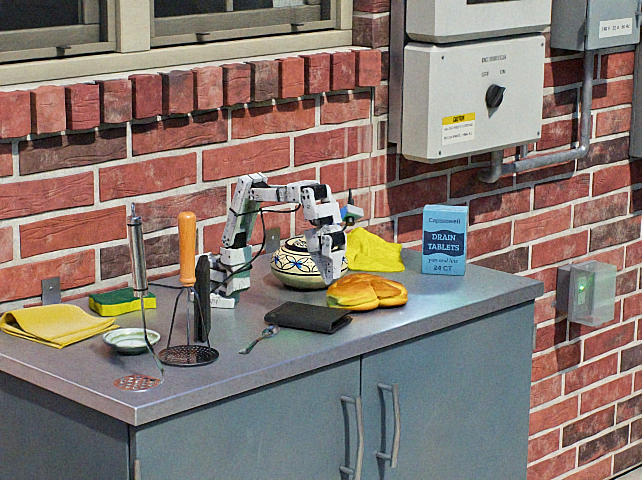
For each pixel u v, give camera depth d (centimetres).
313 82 317.4
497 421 300.3
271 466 256.2
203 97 296.9
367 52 327.7
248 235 280.0
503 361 298.1
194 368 248.5
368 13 331.9
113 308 275.4
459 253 303.3
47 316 268.1
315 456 263.7
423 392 281.9
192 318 275.0
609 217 410.5
